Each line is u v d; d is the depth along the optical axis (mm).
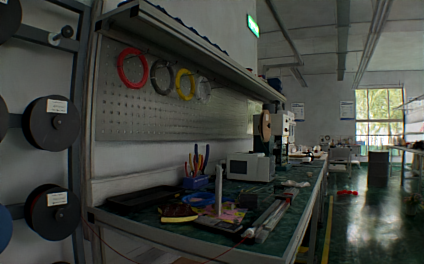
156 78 1266
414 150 3601
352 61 6650
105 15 819
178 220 708
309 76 8521
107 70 915
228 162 1457
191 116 1462
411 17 3605
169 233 634
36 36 601
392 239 1968
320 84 8323
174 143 1406
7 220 466
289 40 2011
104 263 818
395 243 1873
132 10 747
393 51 5426
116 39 938
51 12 734
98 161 942
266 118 1749
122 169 1056
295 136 8682
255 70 2759
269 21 4566
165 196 945
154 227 671
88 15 760
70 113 647
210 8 1801
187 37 988
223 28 2006
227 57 1344
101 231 822
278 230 660
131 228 707
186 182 1208
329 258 1792
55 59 767
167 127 1258
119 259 1003
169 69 1138
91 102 861
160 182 1146
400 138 5369
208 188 1217
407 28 3720
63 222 607
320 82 8324
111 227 753
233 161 1438
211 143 1807
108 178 879
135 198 958
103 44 892
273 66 2898
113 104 946
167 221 703
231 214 809
